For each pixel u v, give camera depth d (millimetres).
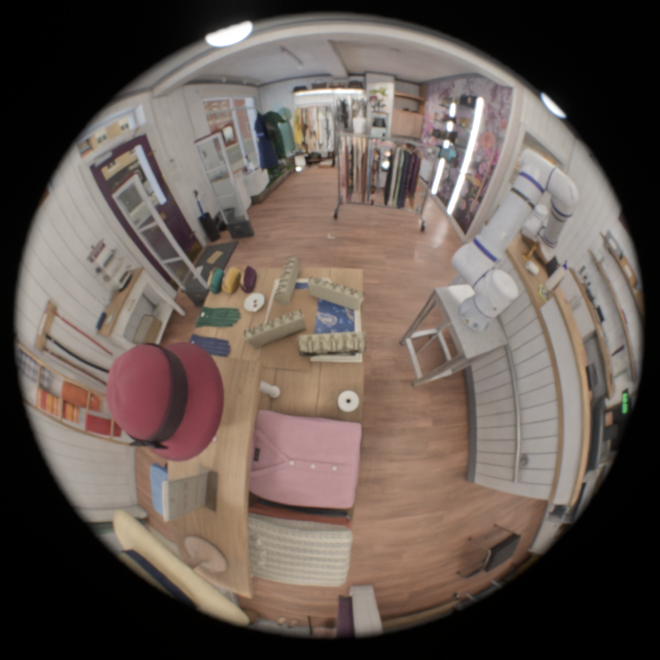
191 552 136
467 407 1218
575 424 226
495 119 598
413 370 1411
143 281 1141
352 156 1764
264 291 853
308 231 2313
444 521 755
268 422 488
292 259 817
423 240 2184
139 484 801
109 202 639
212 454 322
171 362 212
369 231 2271
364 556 673
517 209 388
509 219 438
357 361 679
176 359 232
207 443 223
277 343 721
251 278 831
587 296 657
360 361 678
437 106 1465
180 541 157
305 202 2762
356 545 745
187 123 1011
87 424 451
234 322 771
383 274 1894
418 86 1483
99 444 565
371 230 2282
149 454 1021
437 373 980
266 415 500
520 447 516
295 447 453
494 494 762
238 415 371
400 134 2705
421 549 634
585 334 676
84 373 605
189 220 1904
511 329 845
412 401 1296
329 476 417
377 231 2270
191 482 234
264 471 412
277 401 620
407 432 1187
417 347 1501
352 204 2663
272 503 415
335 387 638
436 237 2229
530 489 315
